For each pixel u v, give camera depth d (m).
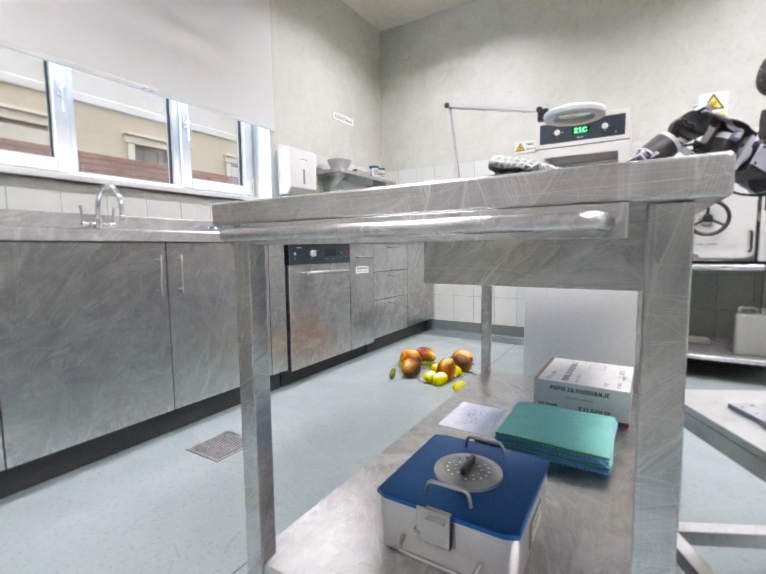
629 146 2.753
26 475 1.442
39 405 1.409
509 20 3.565
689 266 0.409
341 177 3.451
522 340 3.647
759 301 2.866
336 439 1.794
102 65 2.058
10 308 1.334
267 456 0.789
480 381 1.846
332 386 2.485
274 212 0.659
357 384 2.516
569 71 3.359
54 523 1.260
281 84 3.103
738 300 2.924
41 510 1.324
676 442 0.426
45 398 1.423
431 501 0.784
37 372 1.401
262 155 3.075
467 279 0.972
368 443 1.754
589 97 3.301
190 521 1.262
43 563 1.099
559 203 0.443
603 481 1.052
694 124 0.825
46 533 1.216
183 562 1.097
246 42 2.797
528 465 0.909
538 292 2.219
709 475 1.482
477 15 3.701
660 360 0.427
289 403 2.219
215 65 2.599
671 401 0.425
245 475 0.788
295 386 2.492
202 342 1.933
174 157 2.598
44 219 1.883
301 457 1.642
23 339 1.366
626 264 0.803
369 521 0.908
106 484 1.468
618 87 3.194
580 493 1.002
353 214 0.581
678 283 0.414
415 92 4.070
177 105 2.600
